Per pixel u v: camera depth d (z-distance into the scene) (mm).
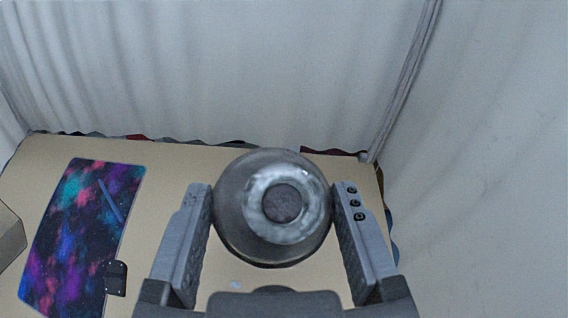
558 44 103
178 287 64
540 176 141
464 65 261
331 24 376
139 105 491
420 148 383
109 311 289
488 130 221
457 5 266
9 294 216
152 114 518
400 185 448
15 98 434
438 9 296
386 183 522
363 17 359
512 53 176
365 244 81
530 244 142
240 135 582
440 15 307
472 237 234
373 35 386
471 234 235
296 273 392
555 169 123
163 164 522
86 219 396
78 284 301
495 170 215
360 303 74
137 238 397
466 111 272
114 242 379
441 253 288
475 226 229
